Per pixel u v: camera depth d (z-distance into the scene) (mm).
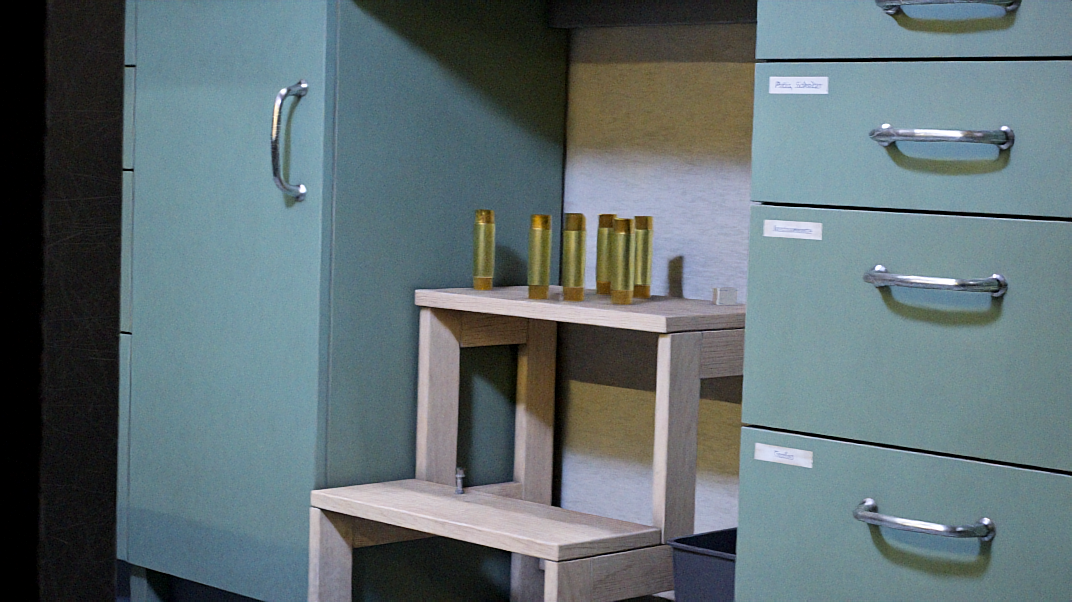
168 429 2777
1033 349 1847
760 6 2051
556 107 2808
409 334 2652
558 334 2855
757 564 2076
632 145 2748
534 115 2780
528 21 2759
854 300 1982
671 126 2699
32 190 885
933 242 1917
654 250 2726
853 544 1992
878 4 1908
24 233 890
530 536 2289
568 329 2841
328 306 2558
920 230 1927
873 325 1968
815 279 2014
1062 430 1829
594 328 2807
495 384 2766
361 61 2563
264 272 2621
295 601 2597
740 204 2622
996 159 1868
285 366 2597
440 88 2658
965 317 1896
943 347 1913
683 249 2691
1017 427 1861
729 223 2636
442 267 2684
